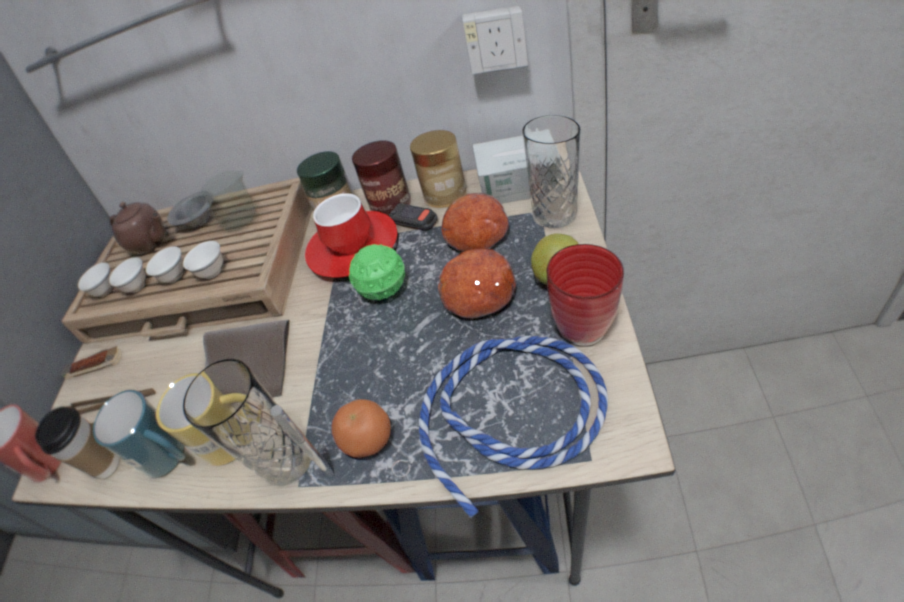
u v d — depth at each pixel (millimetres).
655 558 1033
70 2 625
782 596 910
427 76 777
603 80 787
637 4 690
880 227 1029
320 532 1205
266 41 715
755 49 739
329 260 763
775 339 1333
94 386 689
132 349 731
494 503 793
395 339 657
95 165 846
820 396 1206
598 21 704
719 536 1034
